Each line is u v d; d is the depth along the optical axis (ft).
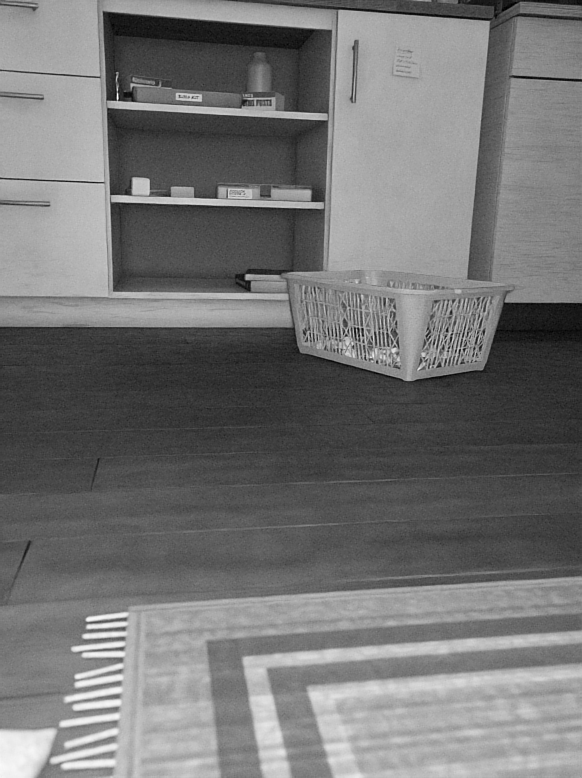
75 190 6.386
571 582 2.232
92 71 6.192
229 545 2.446
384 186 6.861
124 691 1.669
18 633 1.914
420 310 4.773
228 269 8.482
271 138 8.225
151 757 1.471
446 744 1.530
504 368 5.529
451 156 6.909
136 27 7.342
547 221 7.071
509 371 5.423
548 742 1.548
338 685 1.707
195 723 1.569
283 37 7.542
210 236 8.357
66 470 3.102
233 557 2.361
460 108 6.818
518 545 2.512
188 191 6.843
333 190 6.785
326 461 3.309
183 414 4.013
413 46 6.612
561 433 3.861
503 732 1.572
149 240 8.248
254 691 1.677
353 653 1.833
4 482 2.950
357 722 1.586
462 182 6.987
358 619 1.987
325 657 1.813
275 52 8.022
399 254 7.042
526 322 7.493
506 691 1.707
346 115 6.647
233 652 1.822
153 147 8.025
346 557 2.383
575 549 2.497
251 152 8.222
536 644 1.899
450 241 7.103
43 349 5.750
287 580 2.223
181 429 3.735
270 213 8.417
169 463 3.224
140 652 1.815
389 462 3.320
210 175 8.200
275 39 7.637
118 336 6.444
